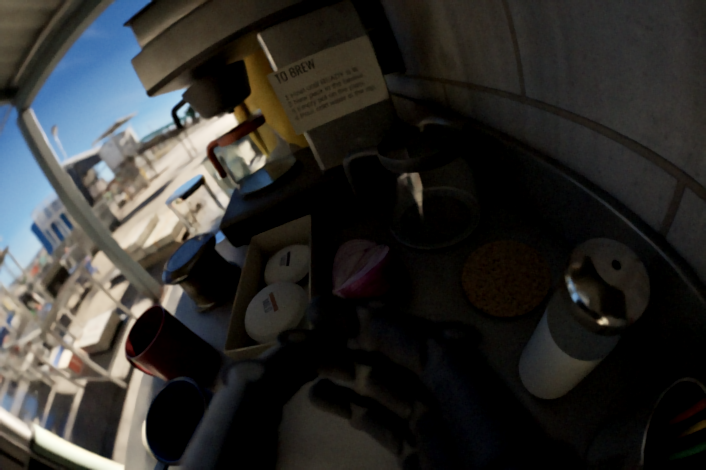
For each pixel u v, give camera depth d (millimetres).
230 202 502
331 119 359
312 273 286
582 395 110
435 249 301
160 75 279
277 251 416
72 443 972
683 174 57
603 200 146
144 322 271
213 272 377
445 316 231
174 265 360
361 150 312
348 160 326
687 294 54
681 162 56
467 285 239
